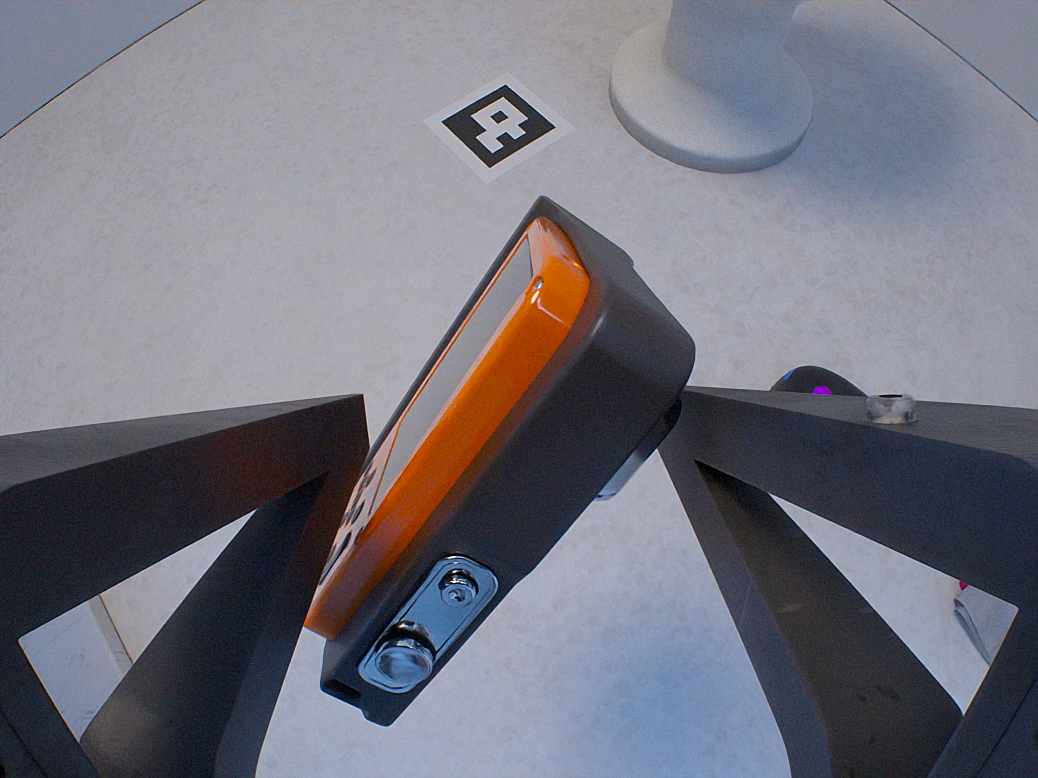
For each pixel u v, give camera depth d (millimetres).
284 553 76
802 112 389
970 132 410
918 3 442
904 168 396
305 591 80
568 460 75
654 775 272
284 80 439
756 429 71
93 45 448
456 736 281
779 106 384
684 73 374
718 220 381
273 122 423
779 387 327
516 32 448
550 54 438
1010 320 352
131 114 438
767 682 69
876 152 401
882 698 59
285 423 74
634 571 308
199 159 414
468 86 427
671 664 291
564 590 306
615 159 399
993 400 334
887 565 303
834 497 56
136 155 420
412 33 452
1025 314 354
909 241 374
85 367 357
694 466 90
